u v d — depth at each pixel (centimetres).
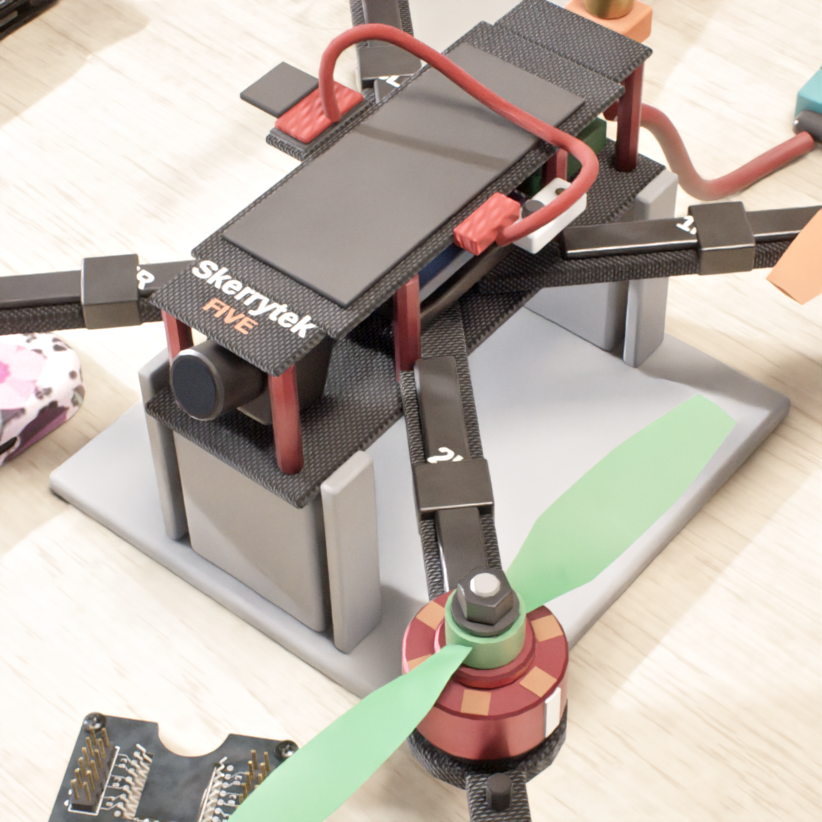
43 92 57.1
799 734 42.5
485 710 33.8
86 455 47.3
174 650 44.3
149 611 45.0
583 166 39.9
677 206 53.4
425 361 41.2
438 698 34.0
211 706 43.3
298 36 58.5
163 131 55.9
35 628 44.8
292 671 43.9
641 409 47.8
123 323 42.9
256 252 39.7
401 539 45.4
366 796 41.8
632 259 43.4
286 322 38.7
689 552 45.8
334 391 41.7
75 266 52.4
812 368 49.4
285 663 44.0
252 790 41.1
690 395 48.1
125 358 50.2
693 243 43.4
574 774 42.0
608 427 47.5
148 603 45.2
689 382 48.4
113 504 46.3
